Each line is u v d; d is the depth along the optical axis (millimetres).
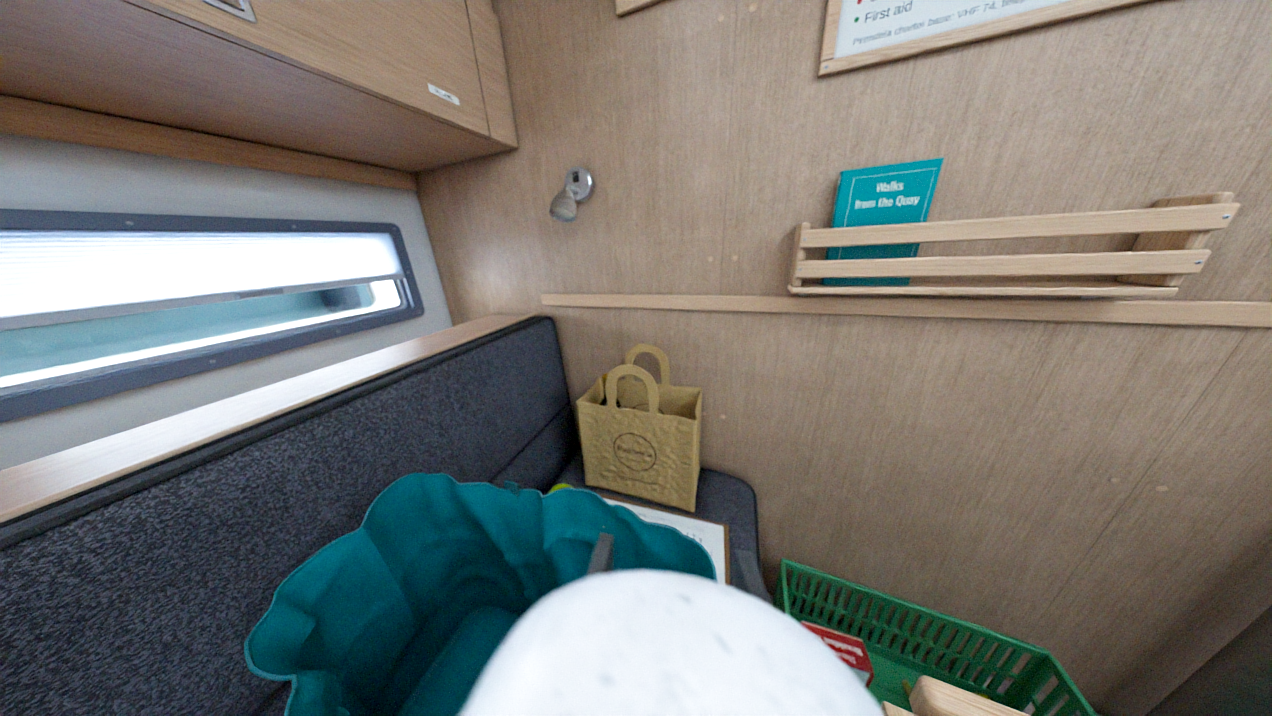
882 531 668
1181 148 358
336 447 364
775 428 682
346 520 372
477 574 463
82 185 423
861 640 693
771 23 457
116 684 235
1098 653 584
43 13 260
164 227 467
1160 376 428
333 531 360
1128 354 432
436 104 496
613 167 621
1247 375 398
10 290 378
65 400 407
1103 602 551
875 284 493
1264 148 338
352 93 415
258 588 304
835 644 689
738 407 699
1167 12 332
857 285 500
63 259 404
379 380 442
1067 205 407
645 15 513
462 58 535
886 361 552
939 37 393
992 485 555
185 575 264
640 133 579
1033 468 522
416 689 404
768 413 676
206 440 312
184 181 500
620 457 685
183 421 376
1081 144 385
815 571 714
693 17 489
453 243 868
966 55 396
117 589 236
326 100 429
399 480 371
